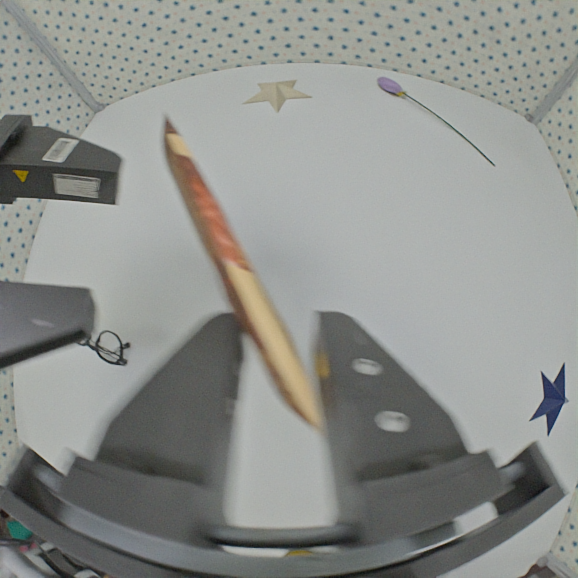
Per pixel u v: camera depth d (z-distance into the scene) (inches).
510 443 8.08
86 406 11.05
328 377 2.81
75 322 2.46
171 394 2.42
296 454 9.66
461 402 9.20
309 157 12.59
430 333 10.10
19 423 11.33
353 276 11.02
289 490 9.27
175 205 12.87
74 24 6.88
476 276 10.31
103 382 11.24
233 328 3.54
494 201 10.97
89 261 12.98
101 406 10.97
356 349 3.14
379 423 2.12
